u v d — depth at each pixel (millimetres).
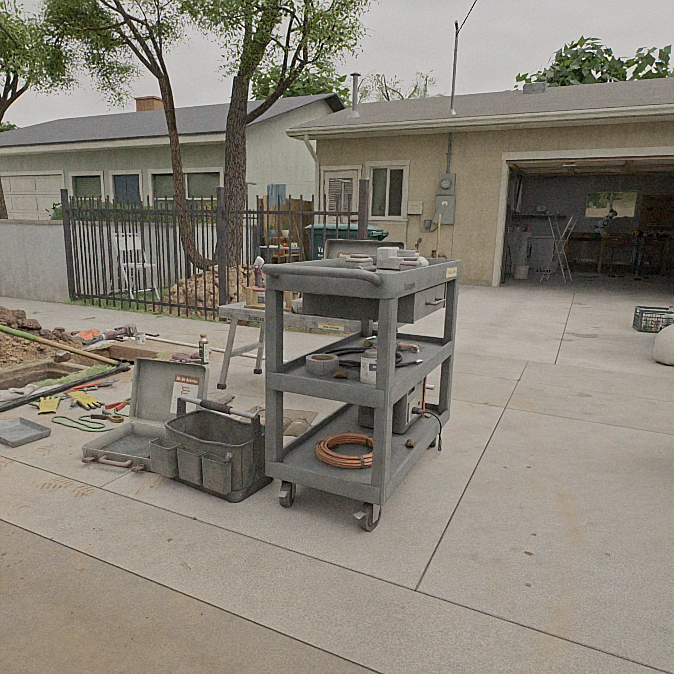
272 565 1530
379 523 1757
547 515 1832
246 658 1219
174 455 1925
